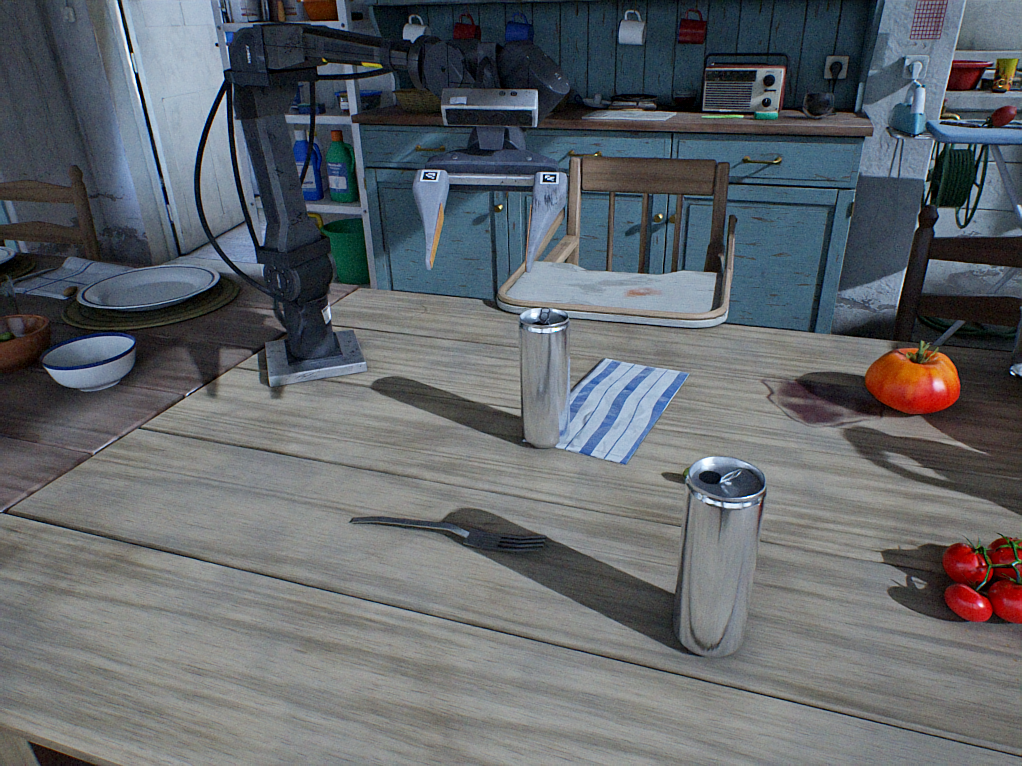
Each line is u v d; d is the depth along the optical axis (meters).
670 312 1.192
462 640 0.607
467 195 2.811
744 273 2.605
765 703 0.547
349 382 1.042
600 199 2.656
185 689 0.568
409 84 3.121
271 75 0.882
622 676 0.571
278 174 0.968
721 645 0.572
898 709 0.540
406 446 0.883
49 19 3.605
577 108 2.848
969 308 1.395
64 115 3.743
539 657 0.590
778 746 0.514
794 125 2.336
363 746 0.521
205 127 0.887
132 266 1.557
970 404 0.949
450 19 2.987
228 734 0.532
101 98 3.719
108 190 3.962
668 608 0.635
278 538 0.731
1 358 1.058
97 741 0.535
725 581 0.543
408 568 0.688
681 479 0.810
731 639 0.572
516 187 0.746
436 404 0.977
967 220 2.830
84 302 1.273
